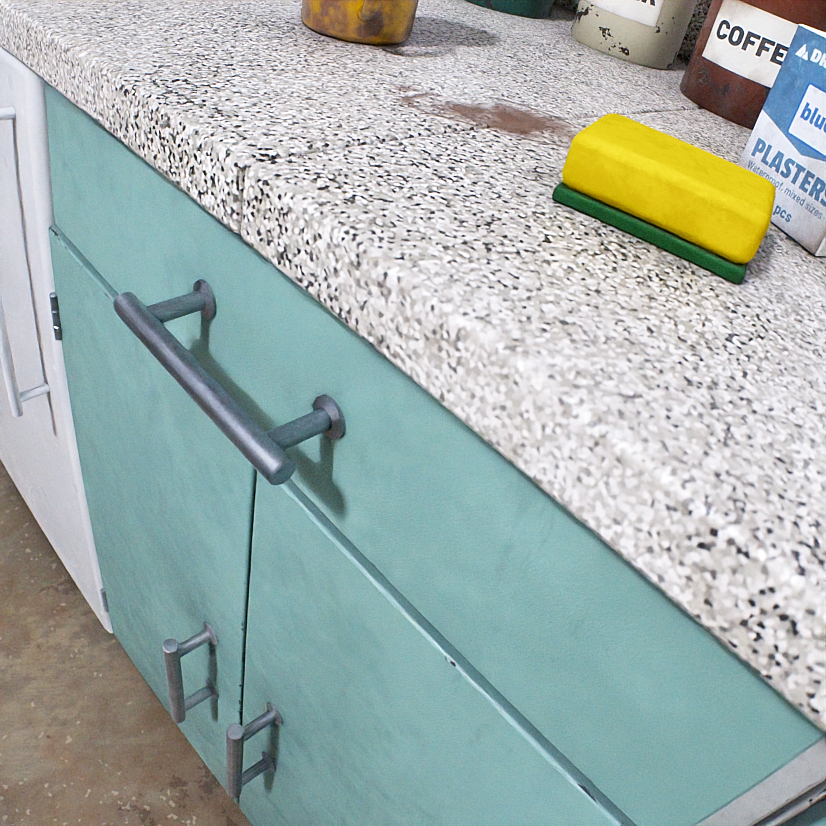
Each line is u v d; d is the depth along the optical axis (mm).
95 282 506
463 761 371
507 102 408
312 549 403
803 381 243
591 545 246
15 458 1056
